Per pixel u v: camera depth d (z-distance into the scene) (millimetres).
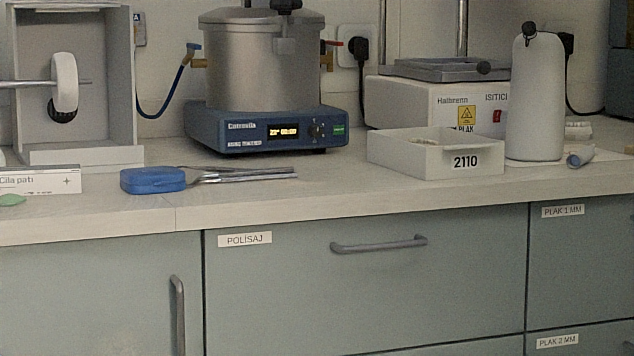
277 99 1756
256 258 1447
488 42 2219
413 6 2144
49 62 1820
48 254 1345
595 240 1642
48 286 1352
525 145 1712
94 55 1845
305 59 1772
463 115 1841
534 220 1596
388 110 1964
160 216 1372
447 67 1852
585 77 2319
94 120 1864
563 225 1616
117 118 1796
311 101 1801
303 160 1733
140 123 1967
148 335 1411
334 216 1460
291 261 1466
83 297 1371
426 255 1540
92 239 1362
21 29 1794
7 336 1344
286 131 1741
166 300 1411
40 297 1351
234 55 1746
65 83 1679
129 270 1386
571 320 1652
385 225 1508
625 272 1673
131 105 1675
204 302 1437
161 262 1400
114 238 1372
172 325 1420
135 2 1946
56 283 1355
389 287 1528
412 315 1549
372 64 2123
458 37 2079
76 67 1692
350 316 1513
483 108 1854
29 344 1356
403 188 1501
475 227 1562
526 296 1619
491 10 2209
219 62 1765
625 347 1699
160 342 1419
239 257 1438
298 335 1489
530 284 1613
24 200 1411
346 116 1777
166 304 1412
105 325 1388
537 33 1653
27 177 1446
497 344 1611
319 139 1765
